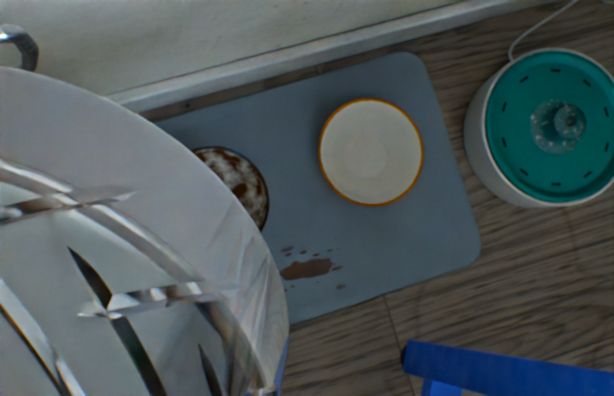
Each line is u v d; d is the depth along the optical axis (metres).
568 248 1.345
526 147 1.261
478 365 1.020
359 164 1.296
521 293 1.329
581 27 1.375
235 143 1.277
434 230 1.313
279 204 1.281
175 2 0.860
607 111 1.282
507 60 1.352
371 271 1.294
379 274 1.296
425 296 1.306
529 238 1.337
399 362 1.294
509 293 1.326
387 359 1.291
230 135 1.277
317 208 1.289
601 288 1.349
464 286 1.316
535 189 1.254
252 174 1.243
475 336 1.314
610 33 1.381
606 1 1.377
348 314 1.287
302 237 1.282
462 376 1.059
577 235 1.349
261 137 1.284
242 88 1.287
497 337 1.319
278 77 1.296
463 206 1.320
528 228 1.338
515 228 1.335
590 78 1.282
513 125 1.260
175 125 1.264
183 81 1.179
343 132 1.288
